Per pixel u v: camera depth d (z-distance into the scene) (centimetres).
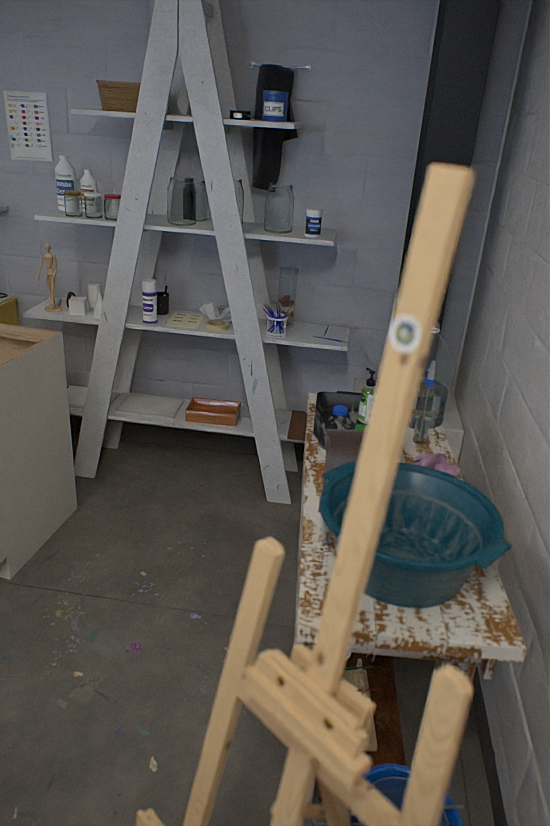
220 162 254.1
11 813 173.7
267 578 89.5
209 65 240.1
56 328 343.4
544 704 150.9
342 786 83.4
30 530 265.4
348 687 81.8
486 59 228.0
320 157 288.2
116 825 172.4
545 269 190.5
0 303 323.7
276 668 84.2
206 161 254.7
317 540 158.5
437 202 62.3
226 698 99.6
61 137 301.3
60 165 283.4
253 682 85.8
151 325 292.2
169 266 319.7
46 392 260.9
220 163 254.2
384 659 218.2
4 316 328.9
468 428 275.8
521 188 230.9
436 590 134.5
